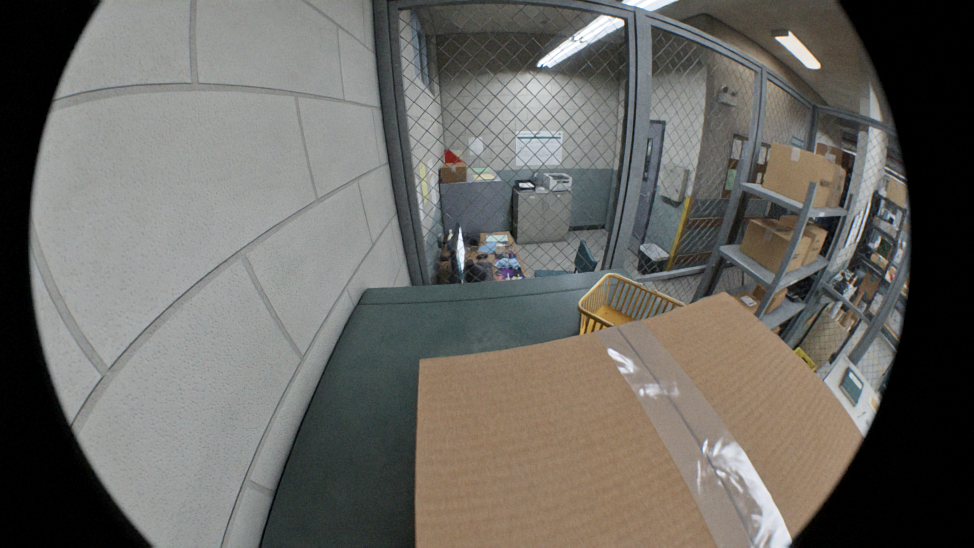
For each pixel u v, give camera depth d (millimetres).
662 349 144
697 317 162
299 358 307
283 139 301
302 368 308
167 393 97
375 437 258
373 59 659
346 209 521
